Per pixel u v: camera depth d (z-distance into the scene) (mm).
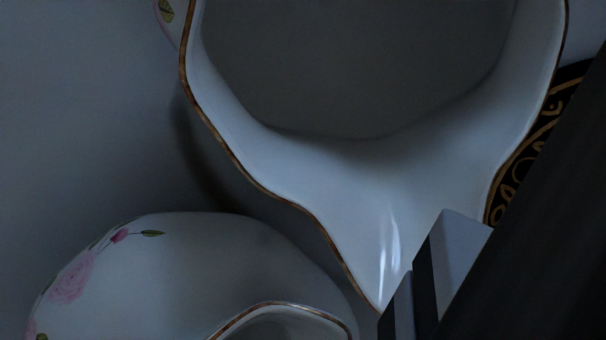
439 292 154
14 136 382
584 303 87
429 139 321
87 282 351
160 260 347
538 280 94
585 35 384
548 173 99
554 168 99
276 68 357
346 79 360
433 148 317
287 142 315
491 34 346
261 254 352
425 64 356
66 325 348
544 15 296
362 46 363
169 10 315
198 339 325
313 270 365
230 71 350
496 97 310
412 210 316
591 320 85
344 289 411
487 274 102
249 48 356
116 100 380
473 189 304
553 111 388
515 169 394
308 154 314
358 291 307
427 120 332
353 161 323
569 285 89
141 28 372
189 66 290
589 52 386
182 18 309
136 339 331
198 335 327
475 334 100
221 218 363
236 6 356
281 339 402
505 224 102
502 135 303
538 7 298
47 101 379
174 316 335
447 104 334
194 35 288
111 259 350
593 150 94
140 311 338
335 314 360
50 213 393
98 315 343
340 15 364
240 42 355
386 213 316
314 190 304
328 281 369
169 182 392
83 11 369
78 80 377
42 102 379
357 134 345
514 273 98
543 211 97
